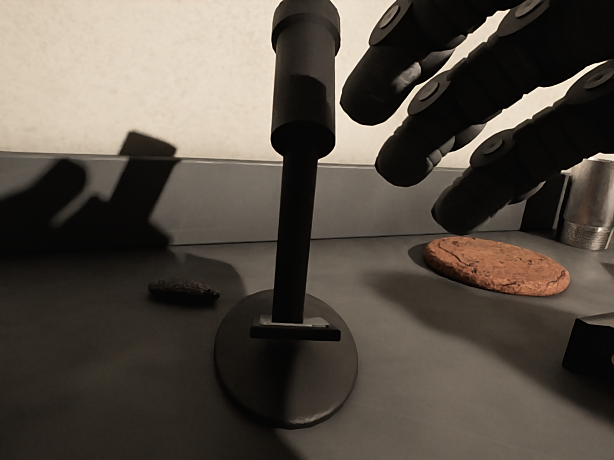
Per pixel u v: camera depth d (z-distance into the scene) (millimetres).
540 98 426
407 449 141
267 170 315
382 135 364
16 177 252
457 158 405
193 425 142
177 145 299
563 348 216
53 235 269
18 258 258
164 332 195
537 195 444
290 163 170
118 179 275
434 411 160
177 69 284
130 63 272
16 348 172
